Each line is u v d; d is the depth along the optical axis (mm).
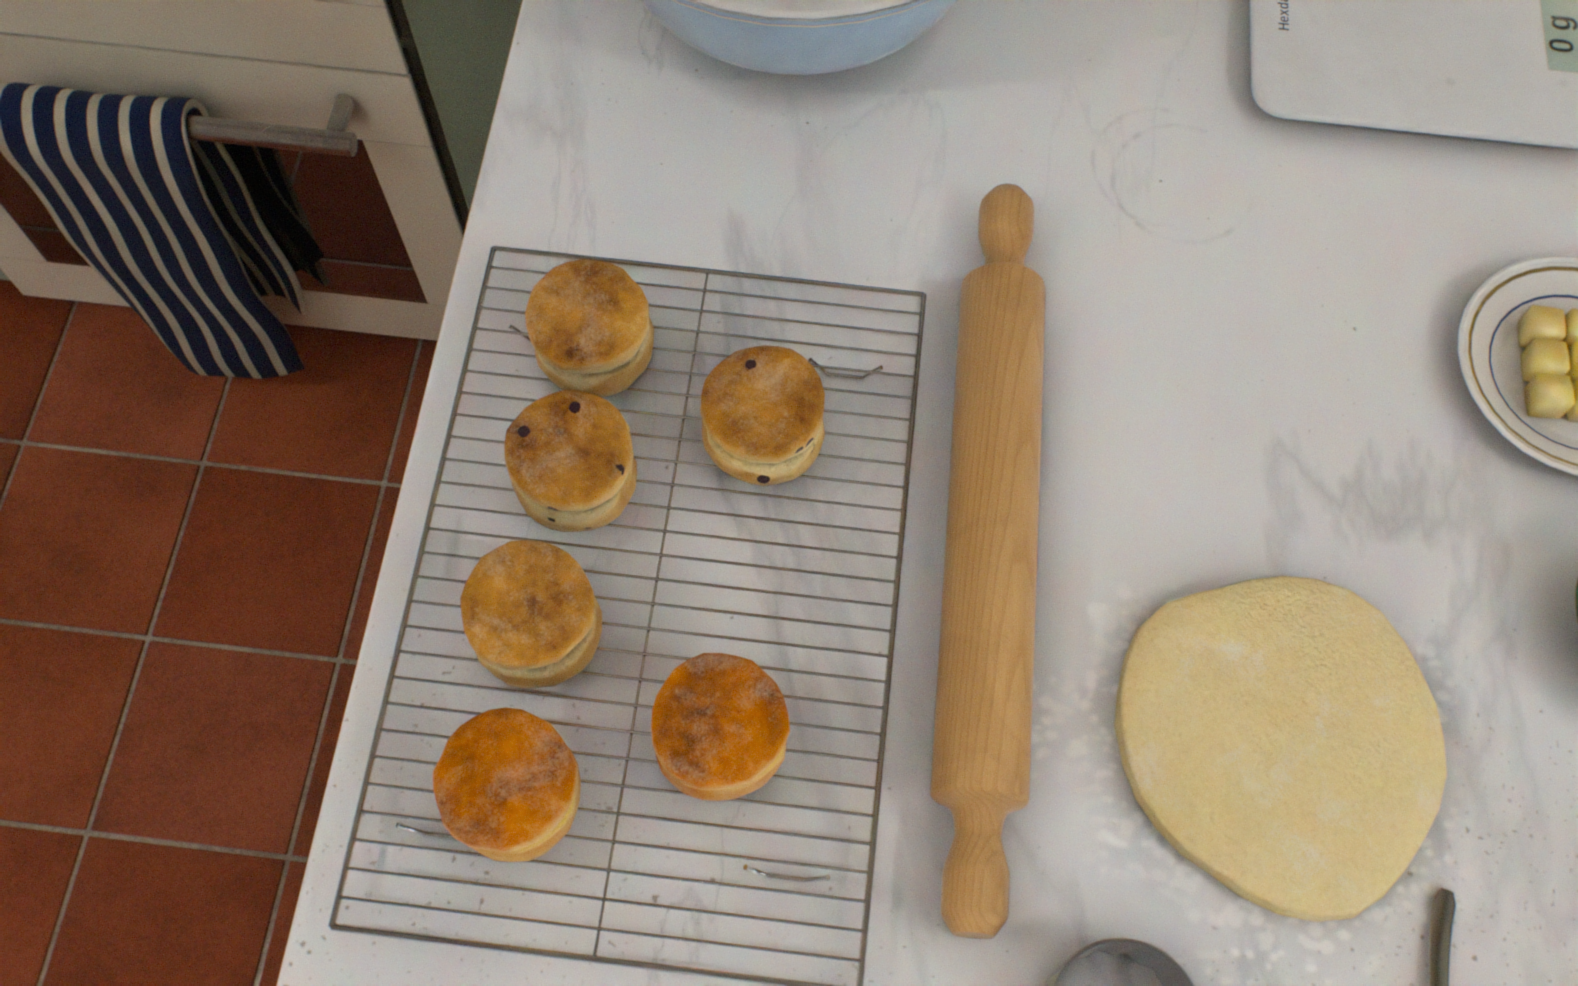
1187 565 785
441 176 1464
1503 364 833
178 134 1333
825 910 708
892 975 696
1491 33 918
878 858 719
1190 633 747
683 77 915
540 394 821
